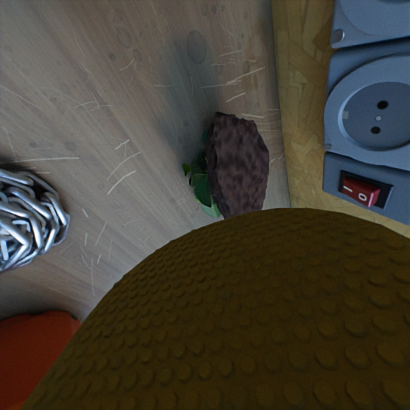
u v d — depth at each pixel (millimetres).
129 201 229
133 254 266
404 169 158
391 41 127
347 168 197
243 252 66
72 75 157
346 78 146
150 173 227
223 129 163
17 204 155
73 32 147
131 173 215
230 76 224
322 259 51
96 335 58
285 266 54
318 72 214
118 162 203
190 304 55
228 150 168
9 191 150
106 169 200
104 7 150
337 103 160
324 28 188
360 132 164
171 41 180
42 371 183
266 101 266
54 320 229
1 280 197
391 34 118
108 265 253
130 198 228
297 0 192
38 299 225
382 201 188
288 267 53
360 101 150
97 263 243
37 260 205
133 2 157
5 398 163
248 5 201
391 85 132
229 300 51
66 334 224
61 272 224
